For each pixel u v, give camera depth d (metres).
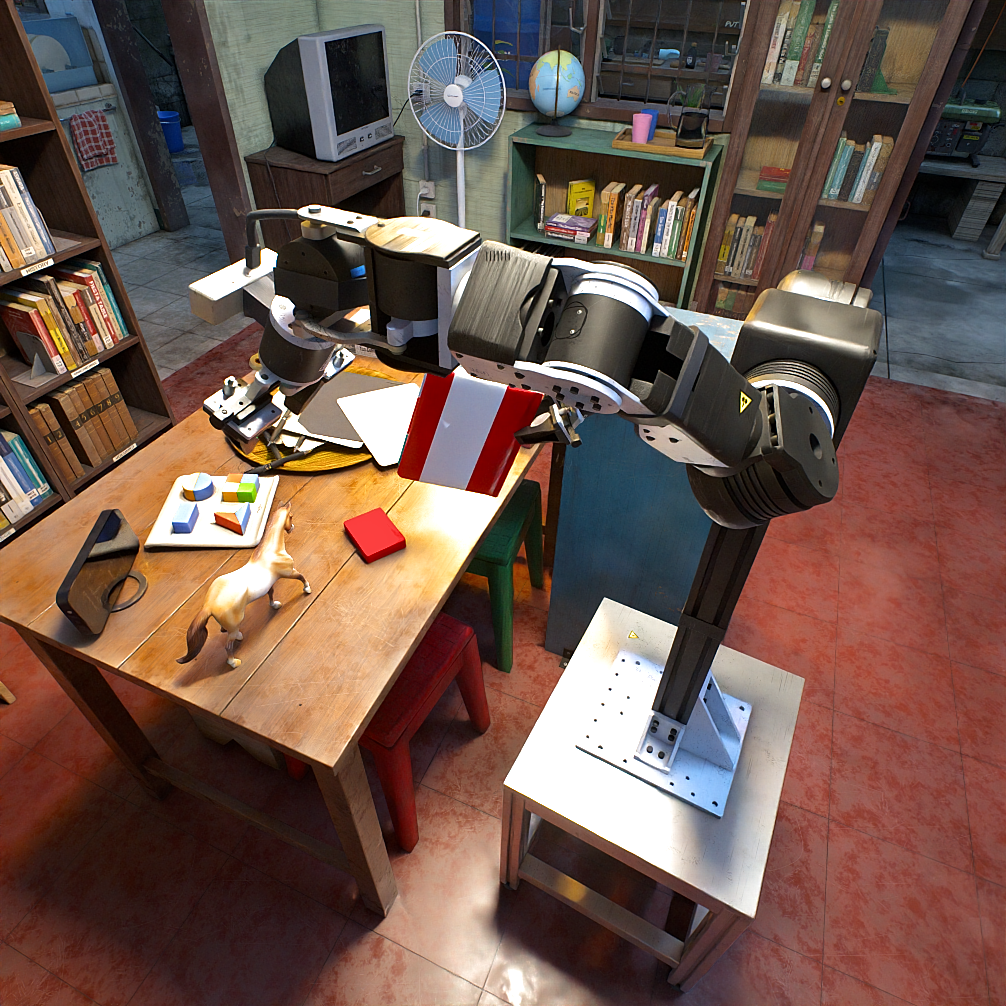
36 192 1.971
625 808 1.018
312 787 1.502
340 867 1.247
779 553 2.103
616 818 1.007
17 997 1.199
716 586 0.832
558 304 0.433
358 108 2.749
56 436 2.051
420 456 0.955
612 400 0.403
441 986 1.227
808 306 0.623
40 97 1.741
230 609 0.826
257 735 0.822
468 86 2.577
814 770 1.560
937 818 1.482
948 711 1.688
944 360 3.090
